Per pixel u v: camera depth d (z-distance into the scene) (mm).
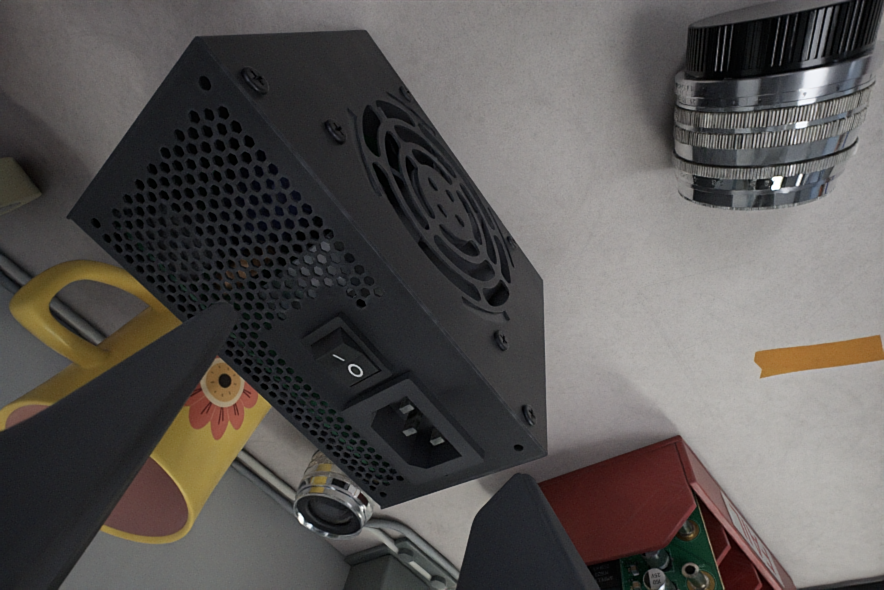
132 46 190
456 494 302
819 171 124
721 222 177
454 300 120
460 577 69
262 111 90
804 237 174
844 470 226
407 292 105
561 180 182
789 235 175
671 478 221
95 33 190
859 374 198
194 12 178
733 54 118
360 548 364
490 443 125
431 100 176
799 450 226
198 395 194
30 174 237
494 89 170
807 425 217
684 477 217
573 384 234
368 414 125
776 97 116
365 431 129
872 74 115
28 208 249
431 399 118
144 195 106
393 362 117
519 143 178
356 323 113
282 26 174
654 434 240
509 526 66
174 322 212
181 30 182
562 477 268
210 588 299
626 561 222
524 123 174
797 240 175
